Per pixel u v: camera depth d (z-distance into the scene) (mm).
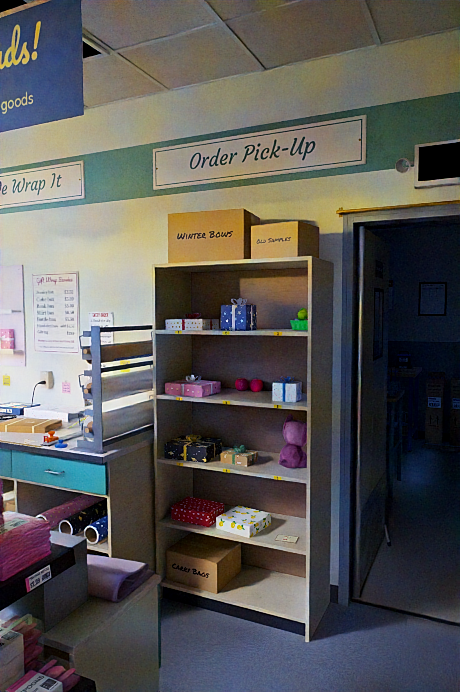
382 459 3500
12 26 1962
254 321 2749
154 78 2952
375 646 2504
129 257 3313
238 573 2983
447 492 4622
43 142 3552
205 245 2688
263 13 2299
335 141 2701
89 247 3444
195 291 3114
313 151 2753
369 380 3007
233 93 2938
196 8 2273
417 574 3187
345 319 2740
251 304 2965
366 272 2843
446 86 2474
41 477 2715
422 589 3015
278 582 2889
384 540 3660
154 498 2908
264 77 2854
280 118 2831
